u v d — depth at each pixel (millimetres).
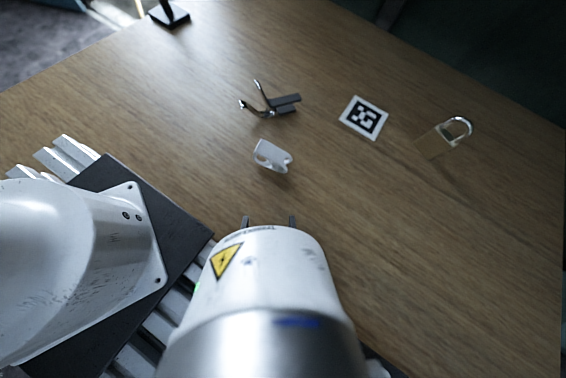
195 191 269
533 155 382
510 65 497
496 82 539
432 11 496
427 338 241
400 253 276
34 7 1404
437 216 305
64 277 121
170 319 187
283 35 413
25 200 131
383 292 254
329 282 89
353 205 293
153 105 309
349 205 292
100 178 215
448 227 301
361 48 432
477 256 290
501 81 531
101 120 289
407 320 246
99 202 153
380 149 338
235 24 406
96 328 169
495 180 347
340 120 349
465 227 304
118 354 169
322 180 301
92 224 133
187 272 199
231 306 57
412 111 382
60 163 221
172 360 51
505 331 256
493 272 284
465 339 247
